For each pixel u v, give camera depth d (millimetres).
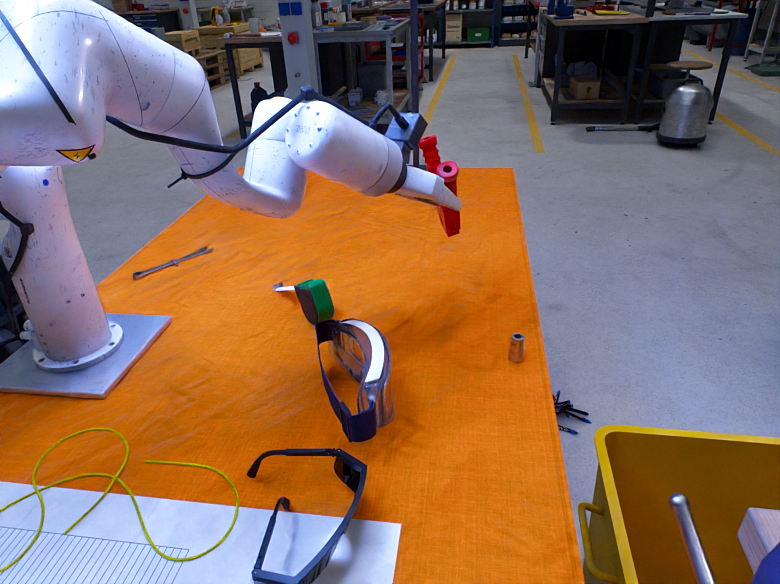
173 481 622
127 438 685
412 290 973
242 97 7054
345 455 581
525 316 885
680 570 1054
